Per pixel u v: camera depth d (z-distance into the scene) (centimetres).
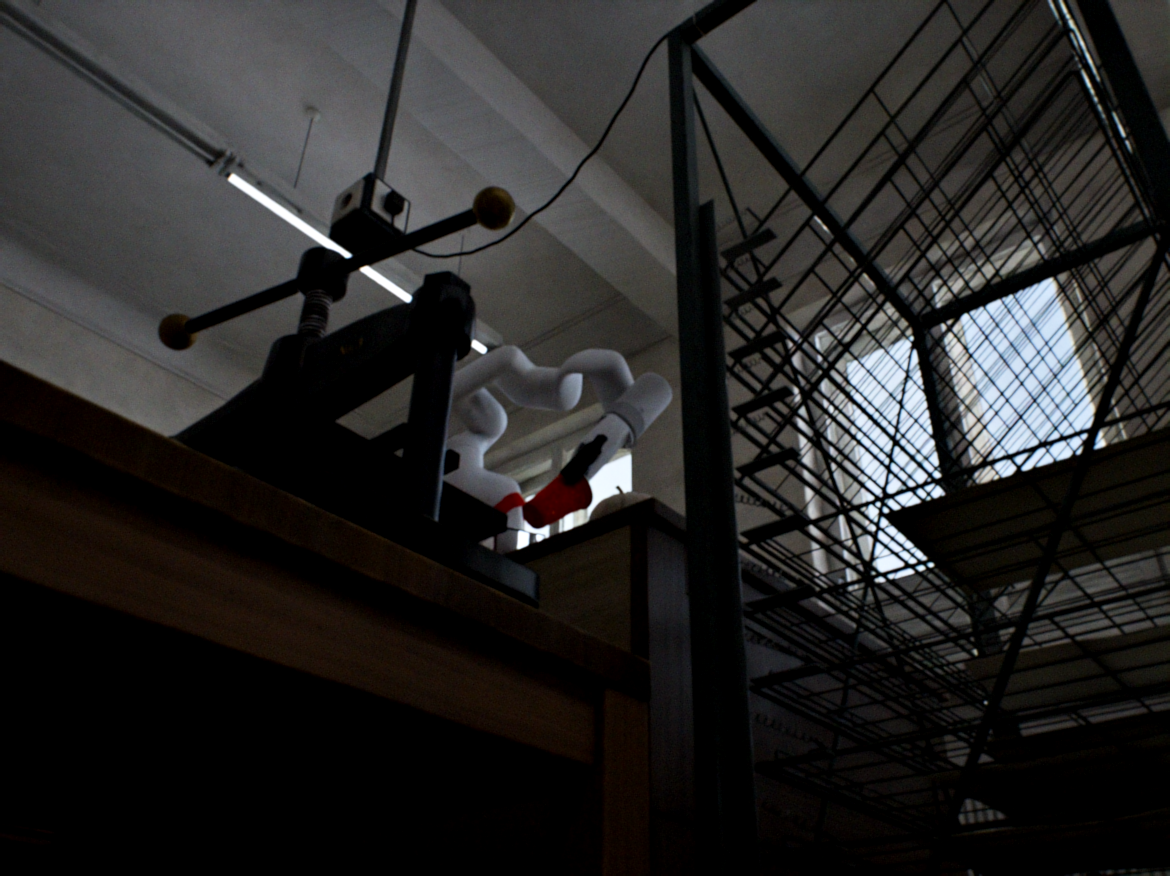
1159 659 99.1
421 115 407.5
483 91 401.7
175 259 523.0
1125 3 364.8
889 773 152.9
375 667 76.1
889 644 138.8
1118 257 389.1
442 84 394.8
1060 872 106.0
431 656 81.0
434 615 82.4
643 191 482.4
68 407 61.8
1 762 108.8
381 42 378.9
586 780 92.5
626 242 469.2
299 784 122.1
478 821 117.6
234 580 68.9
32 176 475.0
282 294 134.9
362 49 381.5
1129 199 397.0
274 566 71.9
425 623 81.7
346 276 132.2
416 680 78.9
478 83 400.7
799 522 107.4
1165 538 113.2
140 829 118.0
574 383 195.6
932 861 79.9
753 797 94.6
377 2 364.9
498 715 84.8
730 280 137.5
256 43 413.8
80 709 103.6
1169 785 105.0
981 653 176.9
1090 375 388.8
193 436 95.4
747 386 130.0
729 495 112.7
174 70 424.9
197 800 124.7
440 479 96.6
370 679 75.3
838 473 448.9
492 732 83.5
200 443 96.0
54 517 60.5
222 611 67.4
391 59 385.2
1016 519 109.5
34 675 94.9
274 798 124.1
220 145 388.9
